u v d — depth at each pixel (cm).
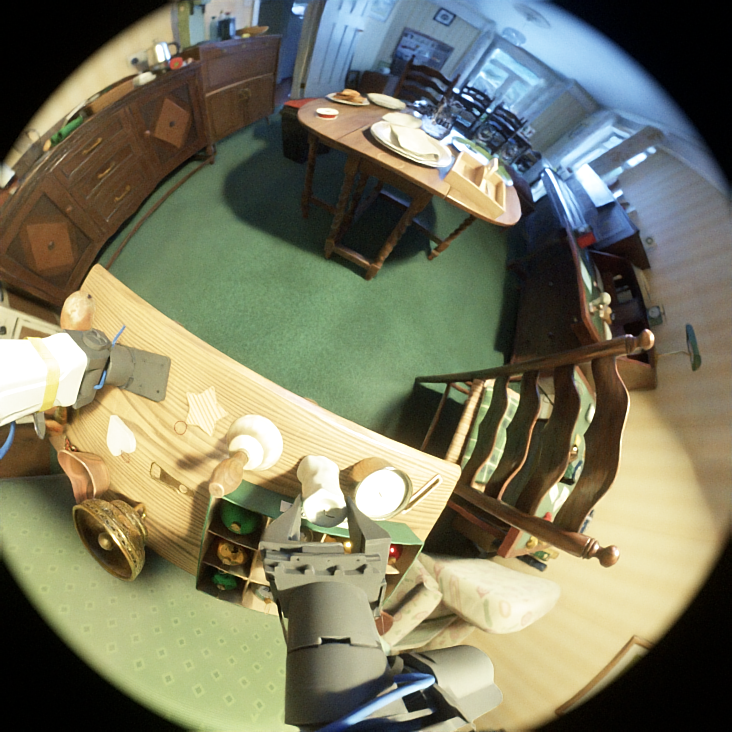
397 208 128.3
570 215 83.7
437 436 113.9
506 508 33.4
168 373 24.3
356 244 115.6
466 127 168.0
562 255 114.7
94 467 13.7
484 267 142.8
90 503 8.0
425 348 118.2
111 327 21.3
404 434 109.0
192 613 11.0
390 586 23.1
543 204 148.3
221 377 26.9
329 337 105.1
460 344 125.4
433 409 115.1
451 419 117.6
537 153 185.5
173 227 86.4
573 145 96.7
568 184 105.4
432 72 50.5
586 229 63.7
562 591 32.8
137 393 21.6
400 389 111.4
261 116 95.1
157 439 22.6
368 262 100.2
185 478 23.1
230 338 92.4
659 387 39.3
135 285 77.4
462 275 134.2
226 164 99.0
